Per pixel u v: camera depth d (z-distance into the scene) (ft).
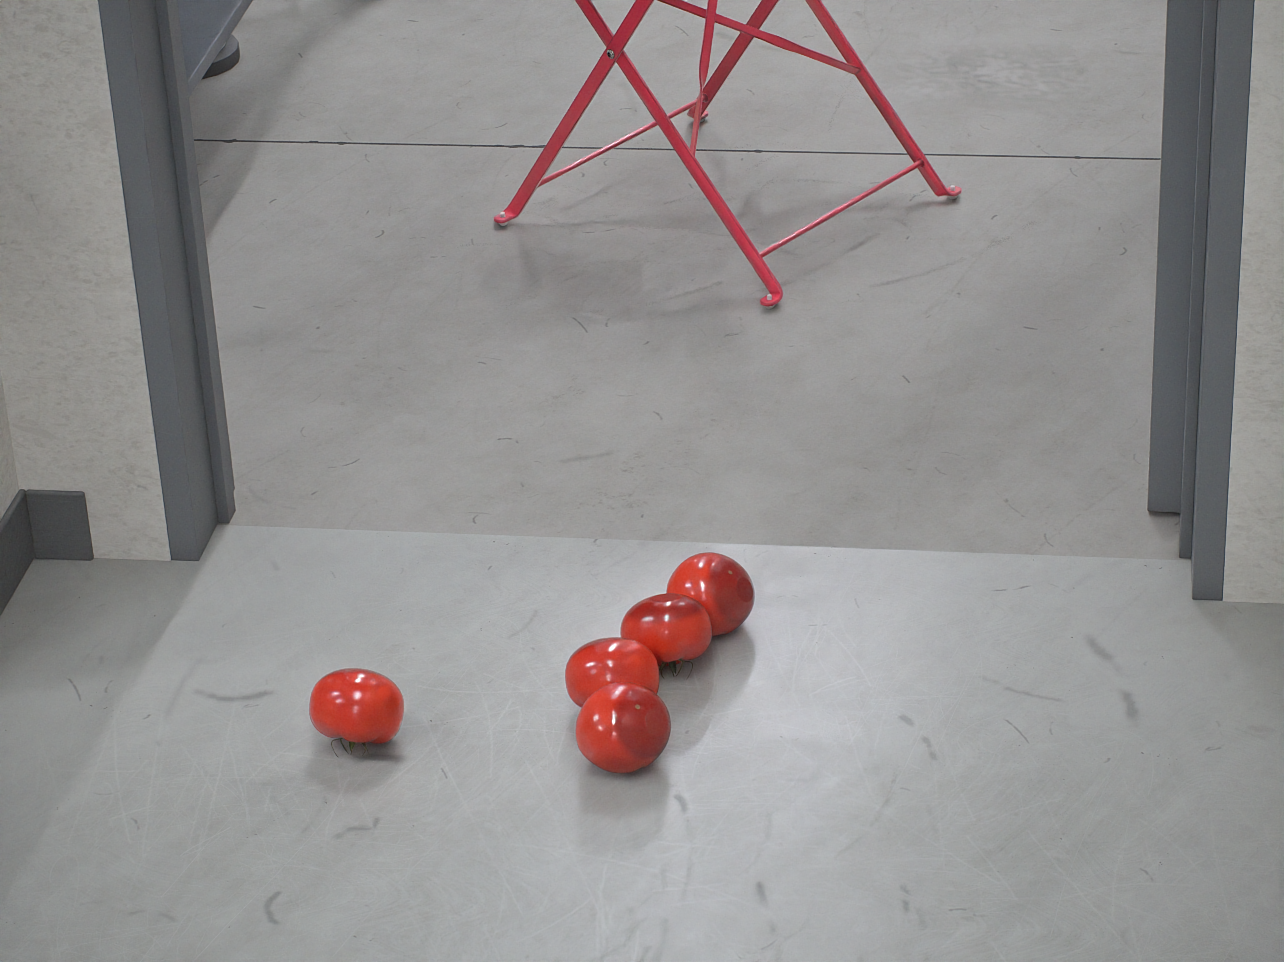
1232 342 10.088
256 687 10.336
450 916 9.263
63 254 10.513
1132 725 9.952
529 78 14.560
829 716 10.062
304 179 13.710
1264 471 10.292
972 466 11.372
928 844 9.467
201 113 14.367
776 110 14.136
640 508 11.214
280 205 13.494
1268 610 10.485
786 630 10.499
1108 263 12.710
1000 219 13.094
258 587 10.864
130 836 9.663
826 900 9.255
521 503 11.277
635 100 14.295
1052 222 13.050
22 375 10.759
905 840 9.488
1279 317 10.024
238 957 9.139
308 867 9.493
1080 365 11.987
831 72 14.478
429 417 11.845
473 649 10.478
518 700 10.210
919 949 9.045
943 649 10.364
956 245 12.904
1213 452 10.284
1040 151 13.651
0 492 10.800
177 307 10.671
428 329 12.457
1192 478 10.630
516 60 14.748
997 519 11.051
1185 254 10.519
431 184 13.614
